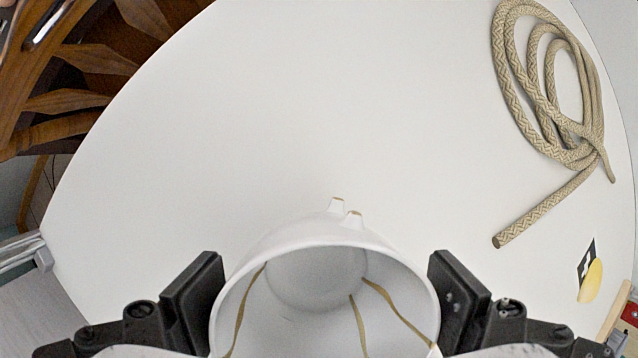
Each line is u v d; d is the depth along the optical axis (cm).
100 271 16.5
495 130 17.0
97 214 16.1
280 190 16.6
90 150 15.6
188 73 15.6
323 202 16.8
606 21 11.7
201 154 16.2
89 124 36.8
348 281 16.6
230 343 9.4
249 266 7.5
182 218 16.5
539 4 15.0
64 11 12.5
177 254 16.7
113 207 16.1
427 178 17.0
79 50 20.0
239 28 15.4
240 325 10.9
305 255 16.5
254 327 12.1
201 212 16.5
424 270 17.7
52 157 88.4
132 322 5.5
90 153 15.6
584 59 15.3
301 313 15.3
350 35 15.9
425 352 8.5
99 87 46.7
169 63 15.4
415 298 10.0
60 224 15.9
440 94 16.5
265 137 16.3
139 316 5.9
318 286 16.8
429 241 17.5
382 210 17.1
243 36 15.5
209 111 15.9
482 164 17.2
